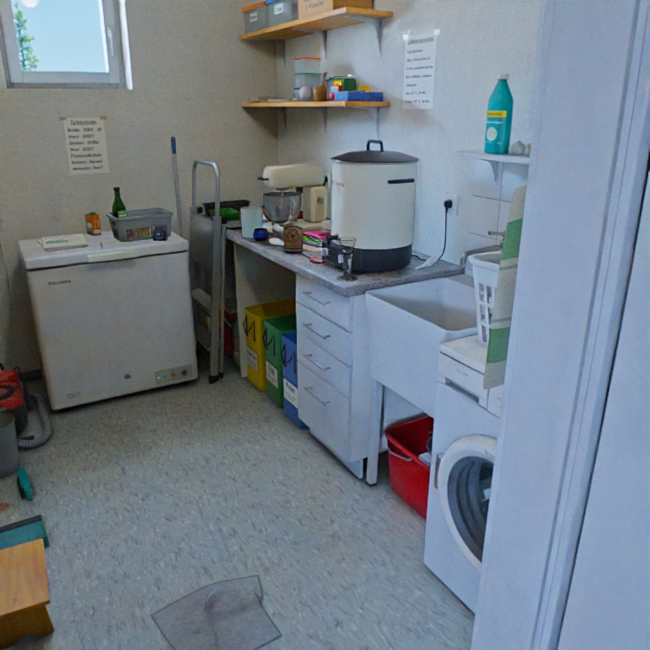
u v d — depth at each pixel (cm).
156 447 276.4
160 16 320.1
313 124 334.7
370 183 222.4
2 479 251.3
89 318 296.4
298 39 332.6
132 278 301.3
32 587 173.4
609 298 76.7
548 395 87.1
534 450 91.4
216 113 352.0
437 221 256.6
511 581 101.3
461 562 184.2
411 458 225.3
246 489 246.1
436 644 173.9
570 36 73.4
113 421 299.1
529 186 83.4
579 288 79.1
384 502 238.0
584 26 71.5
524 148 201.3
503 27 206.8
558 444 87.0
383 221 227.5
